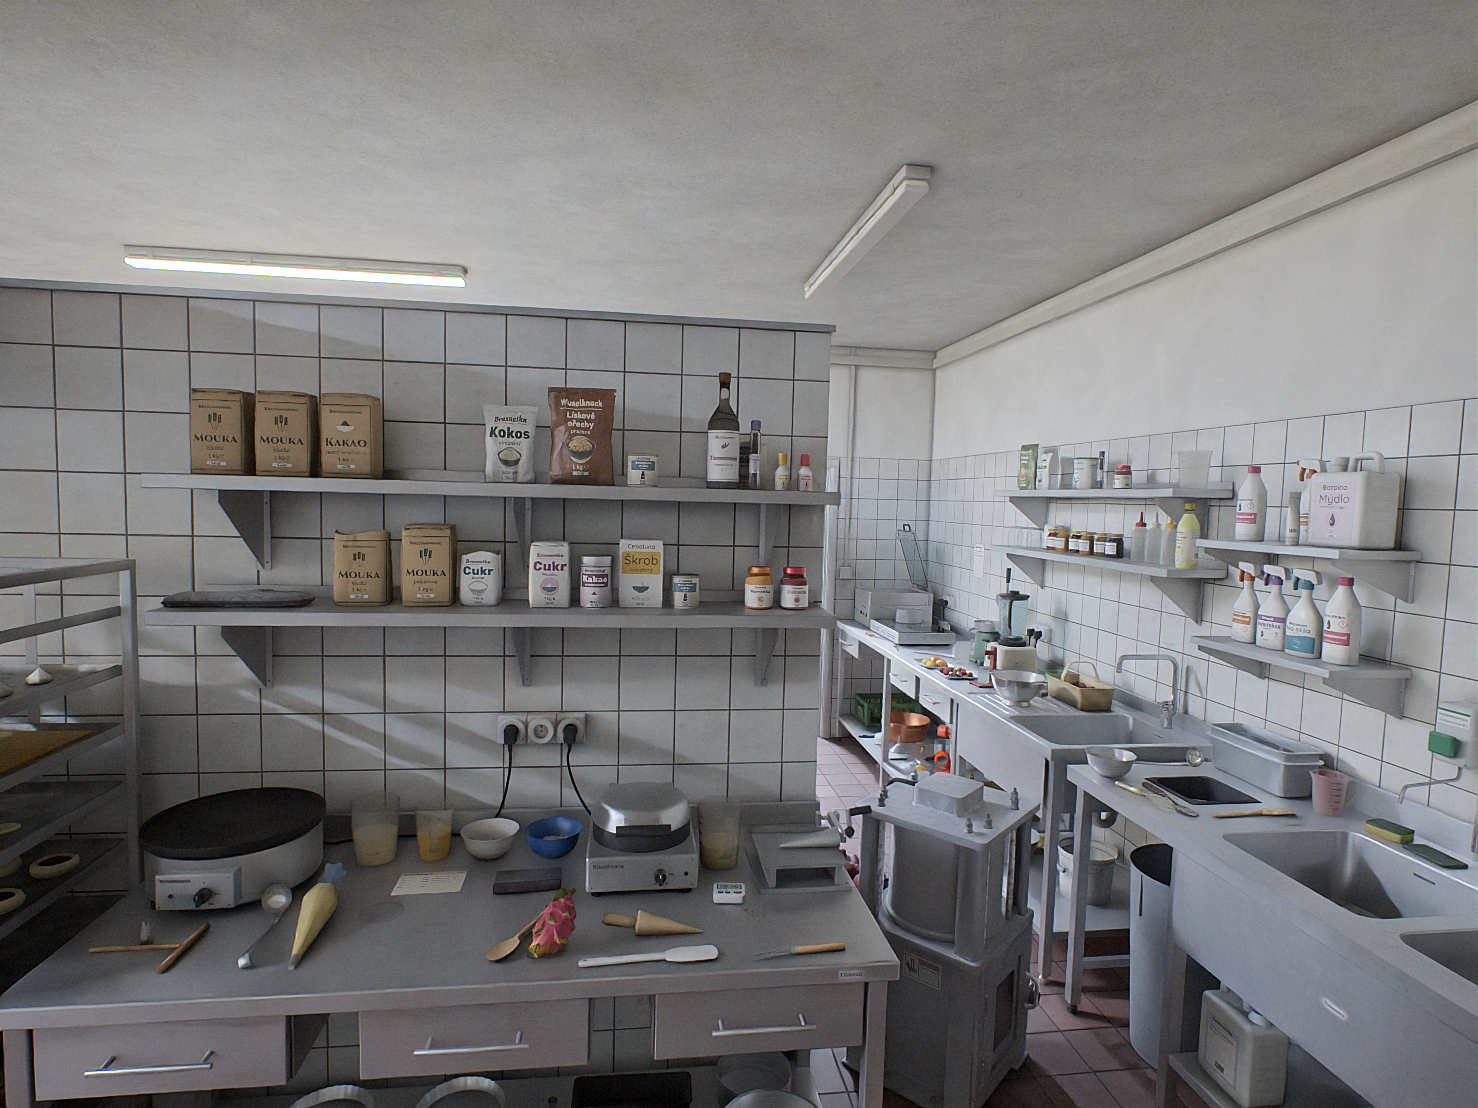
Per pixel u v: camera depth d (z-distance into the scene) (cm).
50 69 221.4
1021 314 471.7
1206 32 190.3
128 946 155.4
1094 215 312.2
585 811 217.7
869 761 558.9
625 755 219.9
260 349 199.7
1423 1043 157.3
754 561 220.9
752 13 188.1
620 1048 225.9
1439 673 224.9
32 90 233.6
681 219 329.7
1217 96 219.7
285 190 308.5
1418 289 233.2
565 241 362.4
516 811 215.2
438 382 206.1
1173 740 318.6
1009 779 328.0
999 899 246.5
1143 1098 245.5
